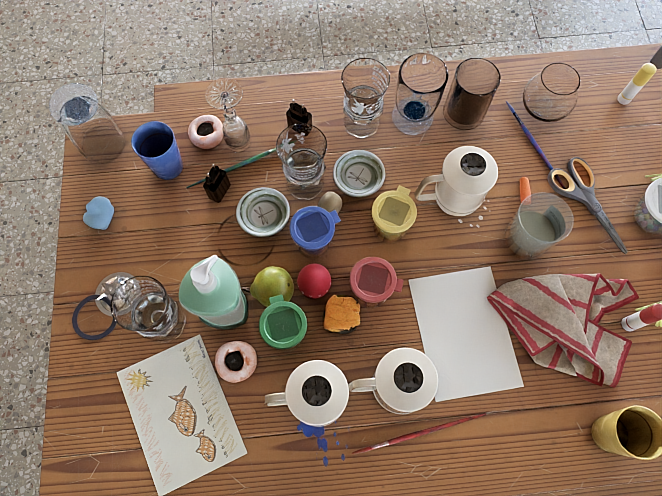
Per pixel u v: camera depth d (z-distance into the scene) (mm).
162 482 861
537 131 1071
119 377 916
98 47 2050
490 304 954
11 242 1792
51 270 1758
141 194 1030
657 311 852
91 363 925
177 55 2036
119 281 965
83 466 871
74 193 1031
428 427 888
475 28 2071
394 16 2091
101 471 869
